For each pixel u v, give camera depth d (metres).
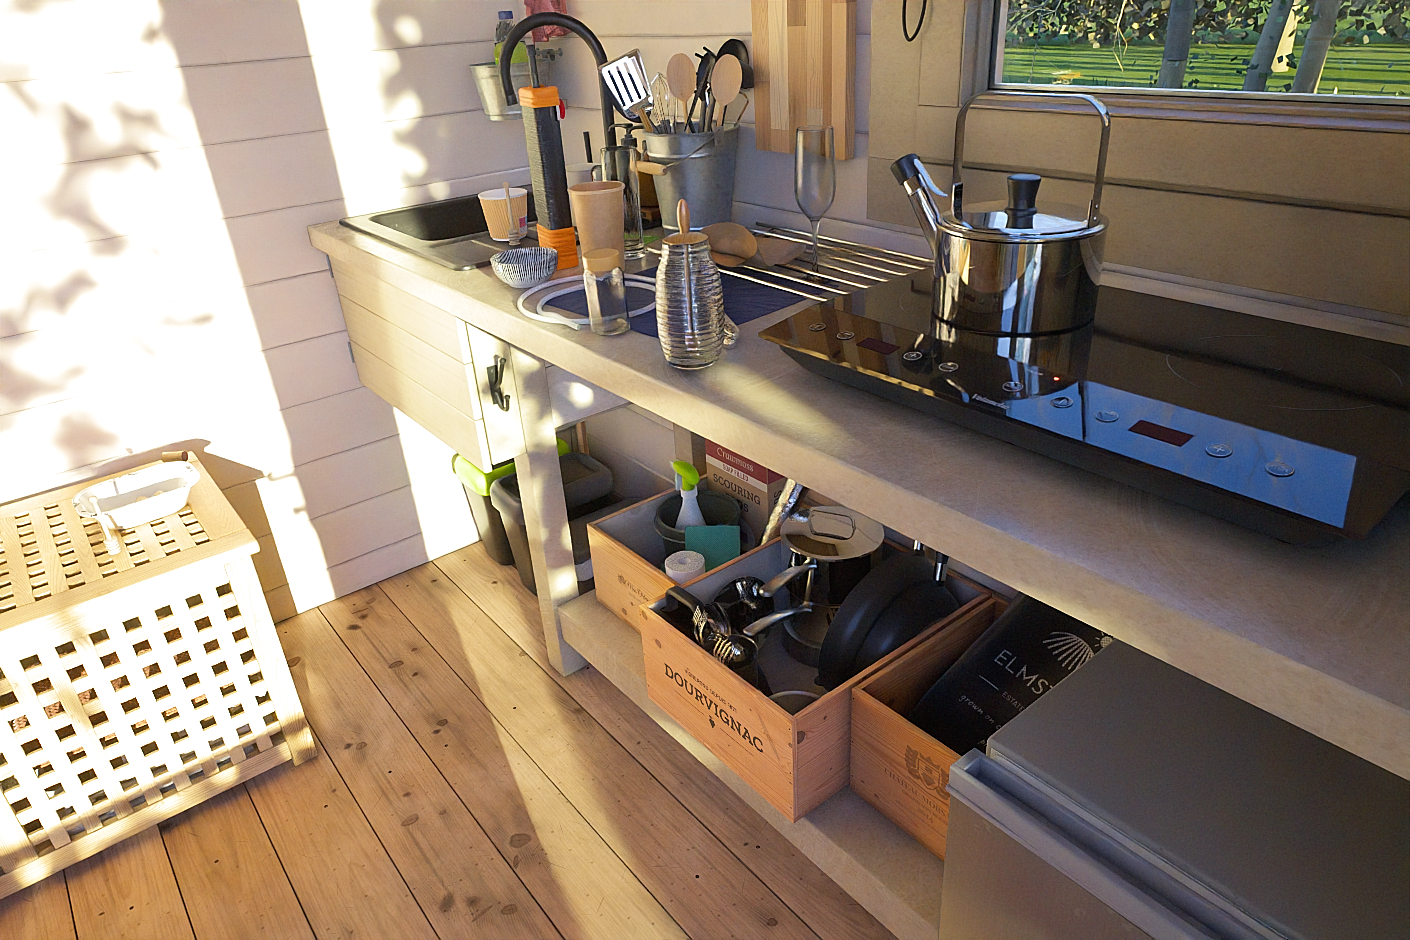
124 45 1.679
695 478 1.778
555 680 1.980
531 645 2.092
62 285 1.740
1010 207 0.957
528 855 1.577
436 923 1.470
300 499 2.164
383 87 1.980
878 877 1.284
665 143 1.554
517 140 2.208
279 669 1.707
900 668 1.386
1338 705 0.562
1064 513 0.750
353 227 1.897
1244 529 0.714
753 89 1.600
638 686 1.713
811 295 1.255
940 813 1.269
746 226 1.733
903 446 0.874
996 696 1.383
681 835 1.597
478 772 1.754
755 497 1.864
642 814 1.643
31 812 1.519
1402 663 0.570
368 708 1.934
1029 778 0.869
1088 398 0.799
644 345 1.169
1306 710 0.579
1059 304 0.924
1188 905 0.750
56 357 1.771
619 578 1.793
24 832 1.520
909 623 1.428
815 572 1.580
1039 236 0.893
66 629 1.457
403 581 2.358
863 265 1.380
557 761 1.769
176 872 1.587
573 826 1.627
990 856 0.874
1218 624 0.613
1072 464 0.795
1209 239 1.071
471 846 1.601
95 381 1.826
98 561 1.558
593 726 1.848
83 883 1.578
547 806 1.670
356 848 1.610
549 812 1.658
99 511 1.542
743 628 1.670
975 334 0.948
